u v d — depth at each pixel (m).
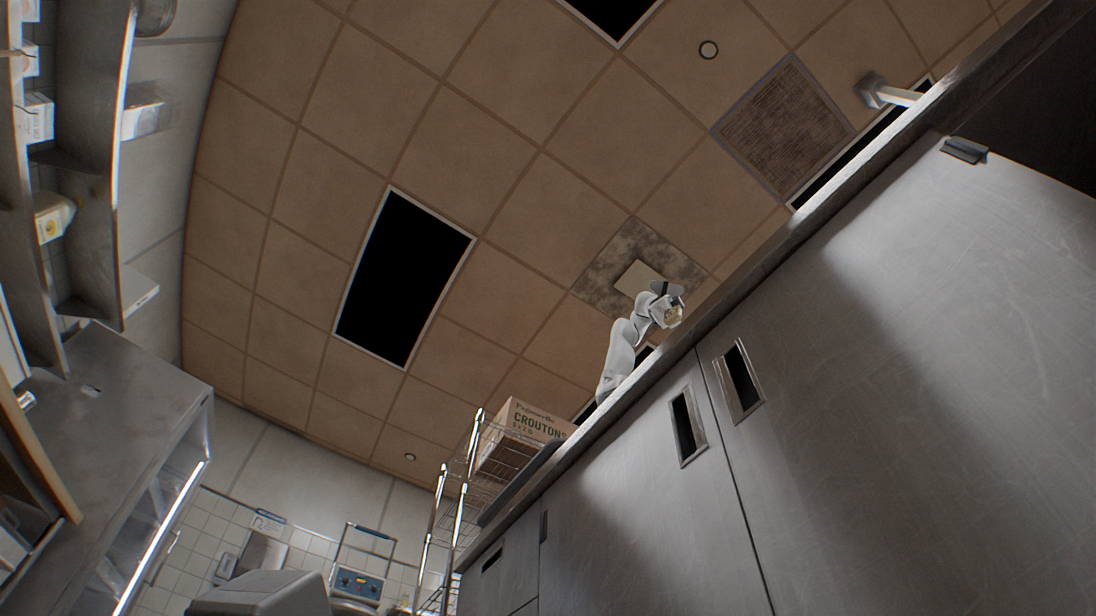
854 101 2.012
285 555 2.003
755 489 0.467
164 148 1.031
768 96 1.939
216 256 1.645
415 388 2.659
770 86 1.903
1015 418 0.296
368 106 1.509
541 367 2.786
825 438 0.431
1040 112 0.494
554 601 0.656
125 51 0.496
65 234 0.673
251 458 2.233
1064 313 0.295
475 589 0.948
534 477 0.886
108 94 0.531
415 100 1.569
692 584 0.465
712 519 0.492
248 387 2.263
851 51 1.823
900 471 0.354
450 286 2.258
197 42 0.878
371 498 2.897
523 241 2.197
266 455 2.349
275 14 1.056
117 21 0.434
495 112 1.721
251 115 1.295
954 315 0.379
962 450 0.320
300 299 2.012
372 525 2.764
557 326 2.605
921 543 0.310
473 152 1.818
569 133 1.880
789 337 0.541
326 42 1.240
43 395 0.666
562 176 2.016
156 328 1.521
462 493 1.326
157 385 1.135
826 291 0.529
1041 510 0.252
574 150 1.942
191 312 1.772
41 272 0.519
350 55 1.324
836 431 0.425
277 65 1.207
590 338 2.717
